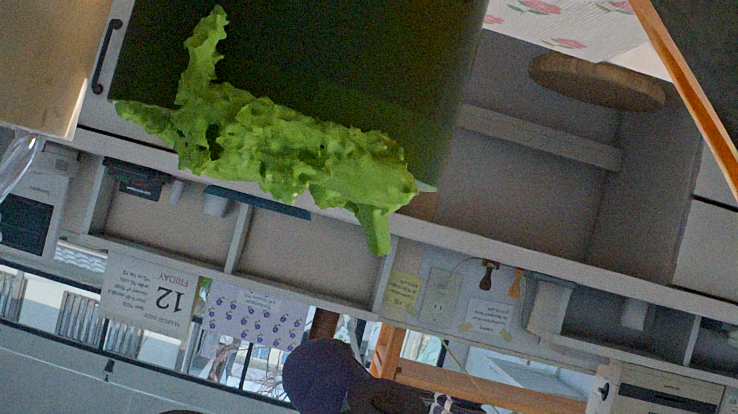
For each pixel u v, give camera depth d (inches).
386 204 7.98
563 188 84.82
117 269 79.26
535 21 15.27
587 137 84.96
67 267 366.76
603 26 14.37
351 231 83.97
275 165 7.45
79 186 82.94
